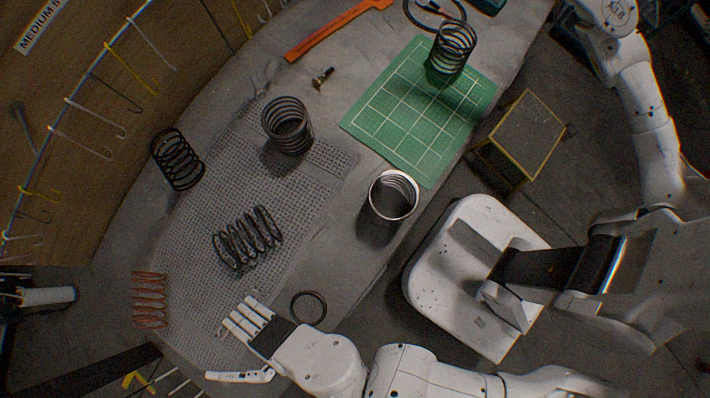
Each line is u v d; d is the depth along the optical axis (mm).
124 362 421
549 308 455
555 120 1262
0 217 260
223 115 611
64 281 1400
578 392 270
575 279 443
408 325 1423
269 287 563
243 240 574
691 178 300
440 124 609
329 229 582
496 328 1058
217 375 417
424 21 650
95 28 281
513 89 1601
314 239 579
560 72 1634
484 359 1399
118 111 433
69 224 441
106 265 562
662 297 231
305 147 575
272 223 579
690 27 1885
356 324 1422
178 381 1352
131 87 428
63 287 1290
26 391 188
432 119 610
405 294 1167
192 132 605
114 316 1388
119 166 515
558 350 1401
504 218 1115
